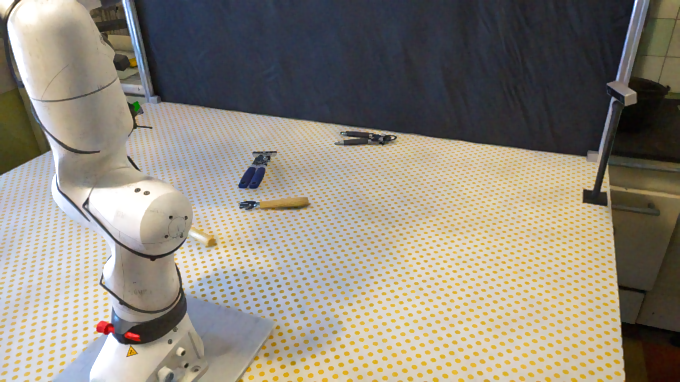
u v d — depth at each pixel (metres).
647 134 1.880
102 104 0.662
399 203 1.414
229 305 1.084
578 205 1.377
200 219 1.376
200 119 1.994
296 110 1.959
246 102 2.018
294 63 1.865
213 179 1.568
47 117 0.652
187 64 2.052
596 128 1.569
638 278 1.960
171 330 0.869
